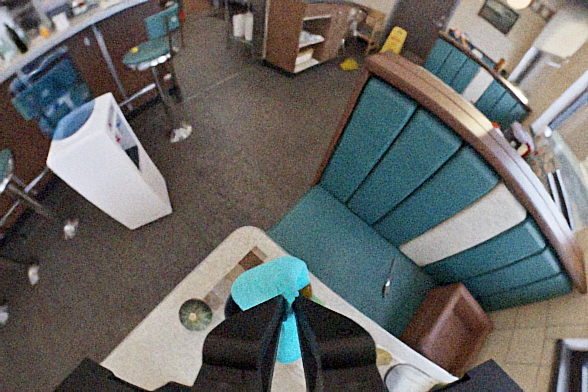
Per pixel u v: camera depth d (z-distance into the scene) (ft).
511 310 1.667
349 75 7.669
